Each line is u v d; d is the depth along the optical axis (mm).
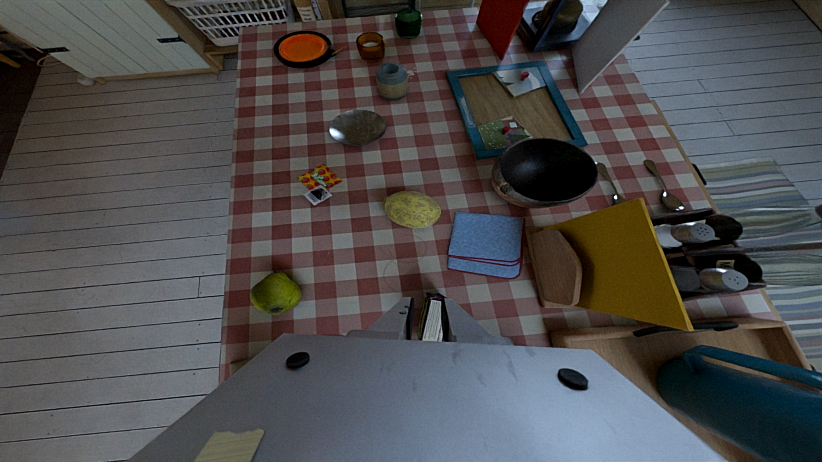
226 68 1485
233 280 371
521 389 53
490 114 447
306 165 428
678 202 390
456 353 67
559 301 309
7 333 1060
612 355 326
